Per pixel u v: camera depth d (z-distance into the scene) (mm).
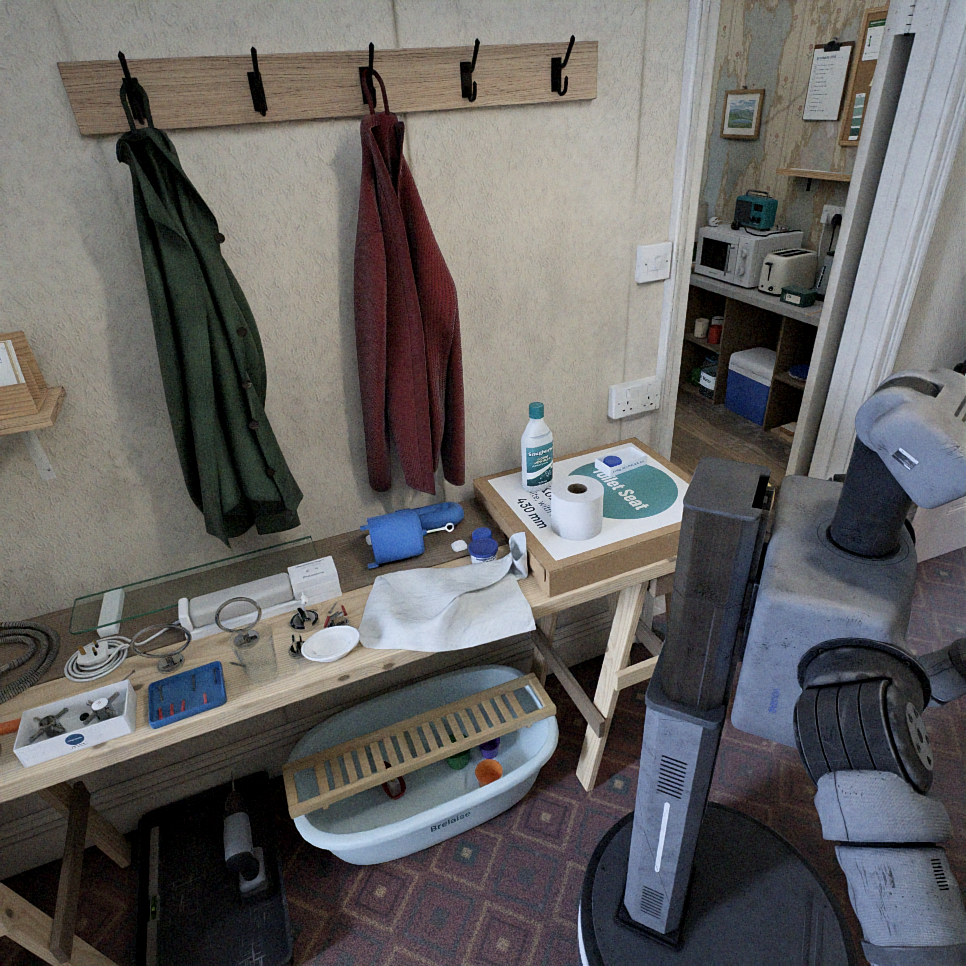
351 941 1535
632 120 1424
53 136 1057
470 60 1227
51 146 1062
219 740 1793
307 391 1425
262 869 1619
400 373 1347
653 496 1528
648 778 1055
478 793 1610
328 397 1450
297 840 1752
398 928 1553
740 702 800
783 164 3550
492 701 2001
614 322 1655
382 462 1469
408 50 1180
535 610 1340
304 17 1113
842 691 642
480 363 1559
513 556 1448
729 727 1982
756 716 799
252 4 1077
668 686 954
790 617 705
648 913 1250
